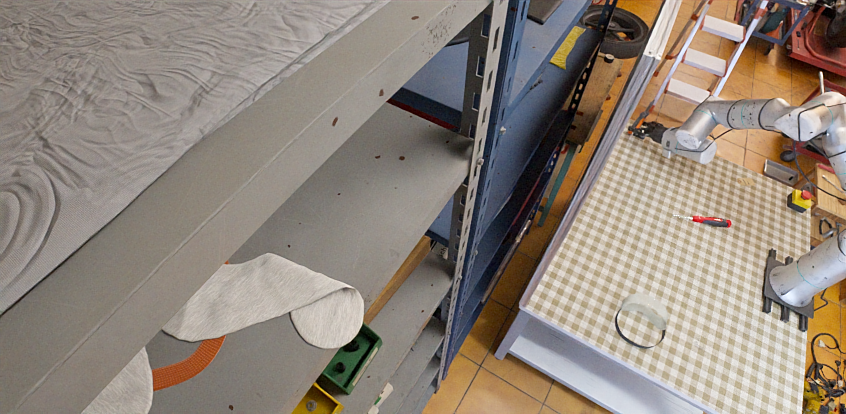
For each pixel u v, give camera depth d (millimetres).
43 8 280
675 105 3030
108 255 162
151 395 339
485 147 576
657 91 3129
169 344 370
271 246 436
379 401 959
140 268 158
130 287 153
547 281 1404
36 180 176
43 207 167
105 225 171
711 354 1233
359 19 266
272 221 455
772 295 1321
